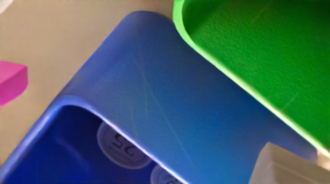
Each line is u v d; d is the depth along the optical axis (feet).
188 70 1.102
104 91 1.016
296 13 1.009
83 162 1.315
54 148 1.306
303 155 1.121
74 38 1.230
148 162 1.257
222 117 1.085
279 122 1.130
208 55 0.902
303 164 0.304
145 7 1.159
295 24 0.997
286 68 0.946
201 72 1.111
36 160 1.275
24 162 1.250
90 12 1.196
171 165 1.003
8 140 1.384
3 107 1.351
